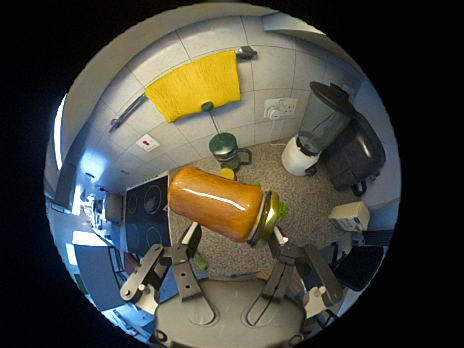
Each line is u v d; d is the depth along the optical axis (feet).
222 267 1.191
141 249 1.592
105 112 0.468
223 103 0.768
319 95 0.337
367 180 0.580
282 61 0.407
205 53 0.384
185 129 1.158
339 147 0.753
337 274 0.883
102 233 2.365
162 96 0.569
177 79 0.471
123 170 1.553
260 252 1.149
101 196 2.502
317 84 0.343
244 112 1.048
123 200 2.253
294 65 0.406
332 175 1.020
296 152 1.022
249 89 0.761
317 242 0.932
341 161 0.776
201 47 0.324
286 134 1.460
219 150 1.058
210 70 0.465
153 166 1.740
